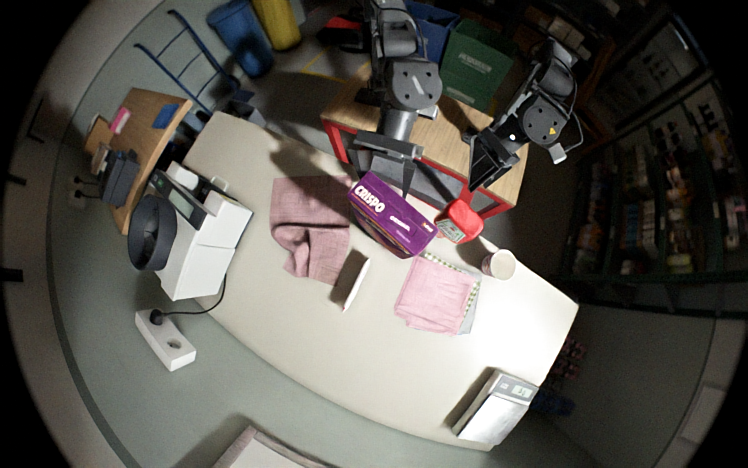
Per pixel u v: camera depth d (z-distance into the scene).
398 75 0.198
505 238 1.328
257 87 1.475
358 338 0.545
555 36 0.950
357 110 0.672
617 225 0.788
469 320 0.538
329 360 0.539
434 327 0.534
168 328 0.329
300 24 1.577
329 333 0.547
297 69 1.485
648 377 0.367
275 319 0.550
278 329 0.548
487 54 0.817
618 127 1.117
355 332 0.547
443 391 0.527
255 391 0.400
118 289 0.287
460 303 0.528
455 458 0.436
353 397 0.528
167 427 0.153
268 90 1.465
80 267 0.180
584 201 1.219
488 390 0.485
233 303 0.555
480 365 0.533
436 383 0.530
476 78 1.032
